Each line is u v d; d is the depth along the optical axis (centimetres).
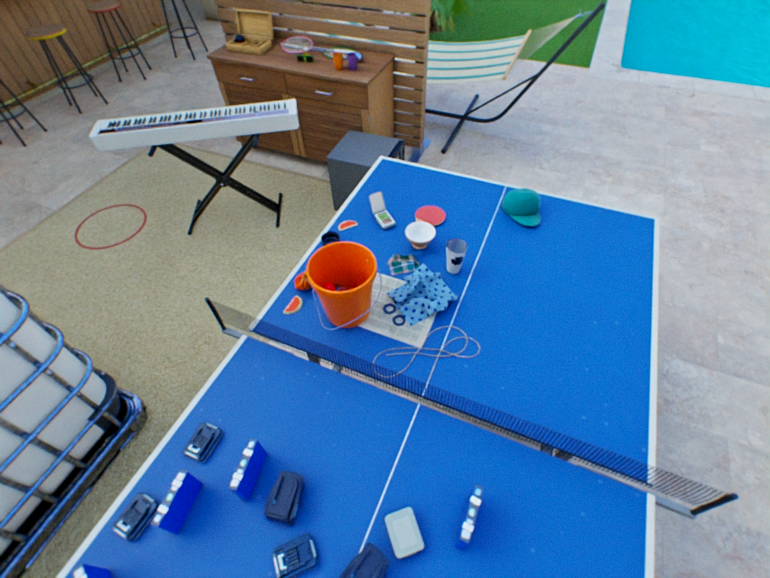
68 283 291.3
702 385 228.7
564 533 119.8
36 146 411.9
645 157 370.3
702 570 175.0
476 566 115.3
